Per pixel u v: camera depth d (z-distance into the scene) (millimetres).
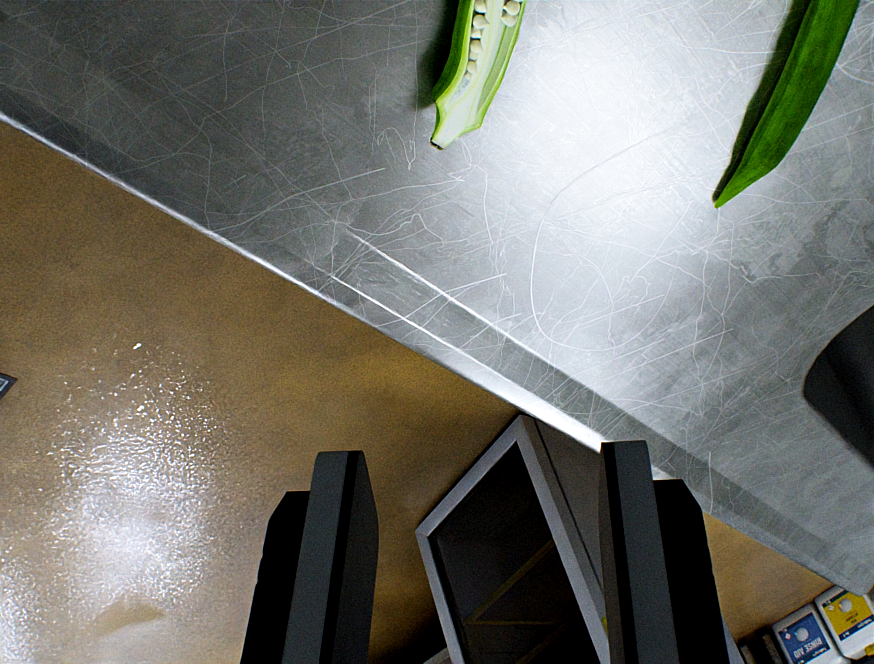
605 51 328
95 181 1371
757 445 598
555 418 483
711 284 452
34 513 1903
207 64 284
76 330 1573
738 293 464
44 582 2100
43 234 1409
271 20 280
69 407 1706
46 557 2030
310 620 117
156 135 293
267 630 121
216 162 309
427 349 409
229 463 1984
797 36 347
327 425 1993
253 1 274
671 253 424
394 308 383
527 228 382
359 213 348
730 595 3632
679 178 389
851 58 368
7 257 1419
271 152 316
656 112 357
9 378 1603
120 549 2095
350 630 125
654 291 441
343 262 358
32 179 1333
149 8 265
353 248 358
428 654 3106
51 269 1463
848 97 384
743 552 3328
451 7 296
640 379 495
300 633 116
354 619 128
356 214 348
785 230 438
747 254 443
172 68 281
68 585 2139
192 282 1577
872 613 3834
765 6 335
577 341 452
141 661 2524
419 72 311
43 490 1857
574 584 1931
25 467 1789
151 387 1736
